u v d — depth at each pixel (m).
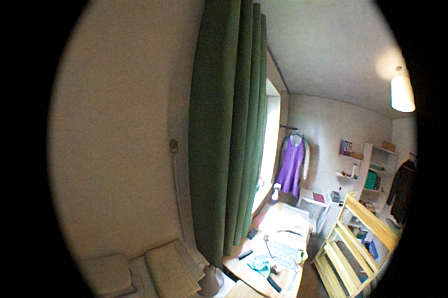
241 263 0.636
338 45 0.386
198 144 0.331
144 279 0.139
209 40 0.272
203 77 0.297
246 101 0.332
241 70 0.312
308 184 1.858
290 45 0.699
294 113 1.987
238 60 0.311
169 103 0.292
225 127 0.274
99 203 0.116
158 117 0.271
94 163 0.114
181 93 0.319
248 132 0.407
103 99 0.121
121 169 0.189
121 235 0.163
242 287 0.373
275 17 0.463
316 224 1.640
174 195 0.350
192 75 0.327
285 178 1.608
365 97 0.656
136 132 0.221
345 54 0.405
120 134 0.181
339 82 0.830
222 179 0.295
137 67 0.182
